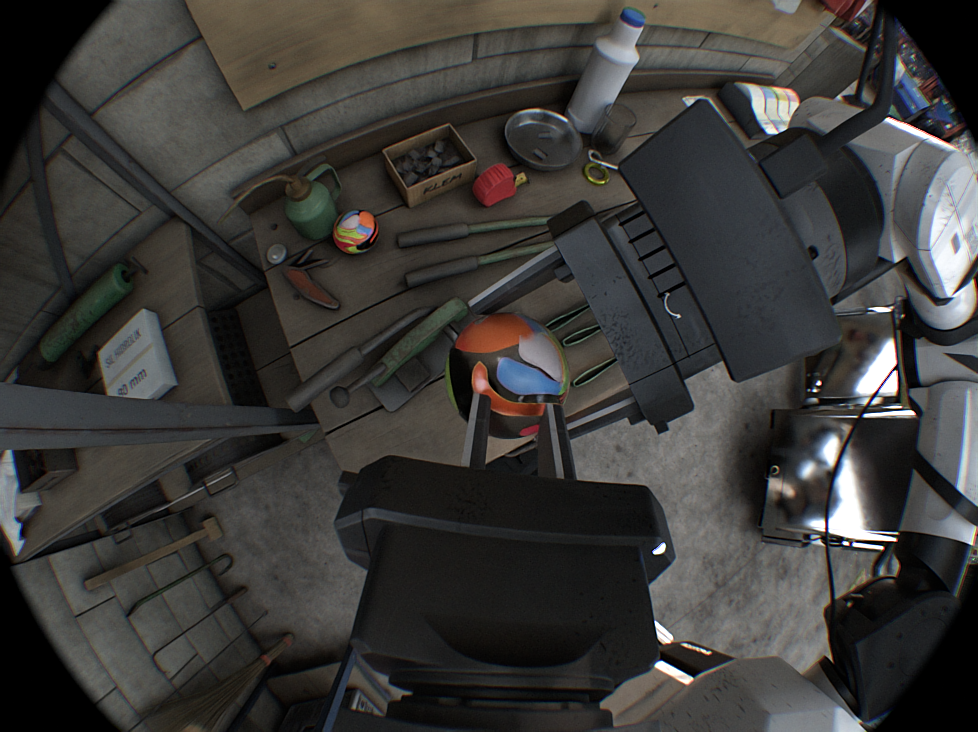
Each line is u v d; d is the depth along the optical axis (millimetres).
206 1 168
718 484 1498
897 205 91
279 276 546
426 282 563
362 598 82
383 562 88
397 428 541
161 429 260
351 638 72
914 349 198
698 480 1486
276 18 241
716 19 459
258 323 814
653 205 83
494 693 63
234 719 690
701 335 148
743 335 76
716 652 278
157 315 413
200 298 438
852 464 960
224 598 1123
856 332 1298
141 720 342
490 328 195
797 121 143
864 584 211
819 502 1034
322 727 658
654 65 642
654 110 708
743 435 1550
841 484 979
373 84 453
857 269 111
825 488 1029
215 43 223
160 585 818
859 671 117
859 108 106
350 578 1244
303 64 327
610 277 159
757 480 1531
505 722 53
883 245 113
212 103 318
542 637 75
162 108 267
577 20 426
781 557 1499
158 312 414
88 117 182
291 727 811
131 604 635
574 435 189
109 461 367
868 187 98
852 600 193
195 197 447
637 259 155
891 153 80
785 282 65
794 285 64
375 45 354
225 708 640
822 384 1423
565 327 596
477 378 185
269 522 1230
